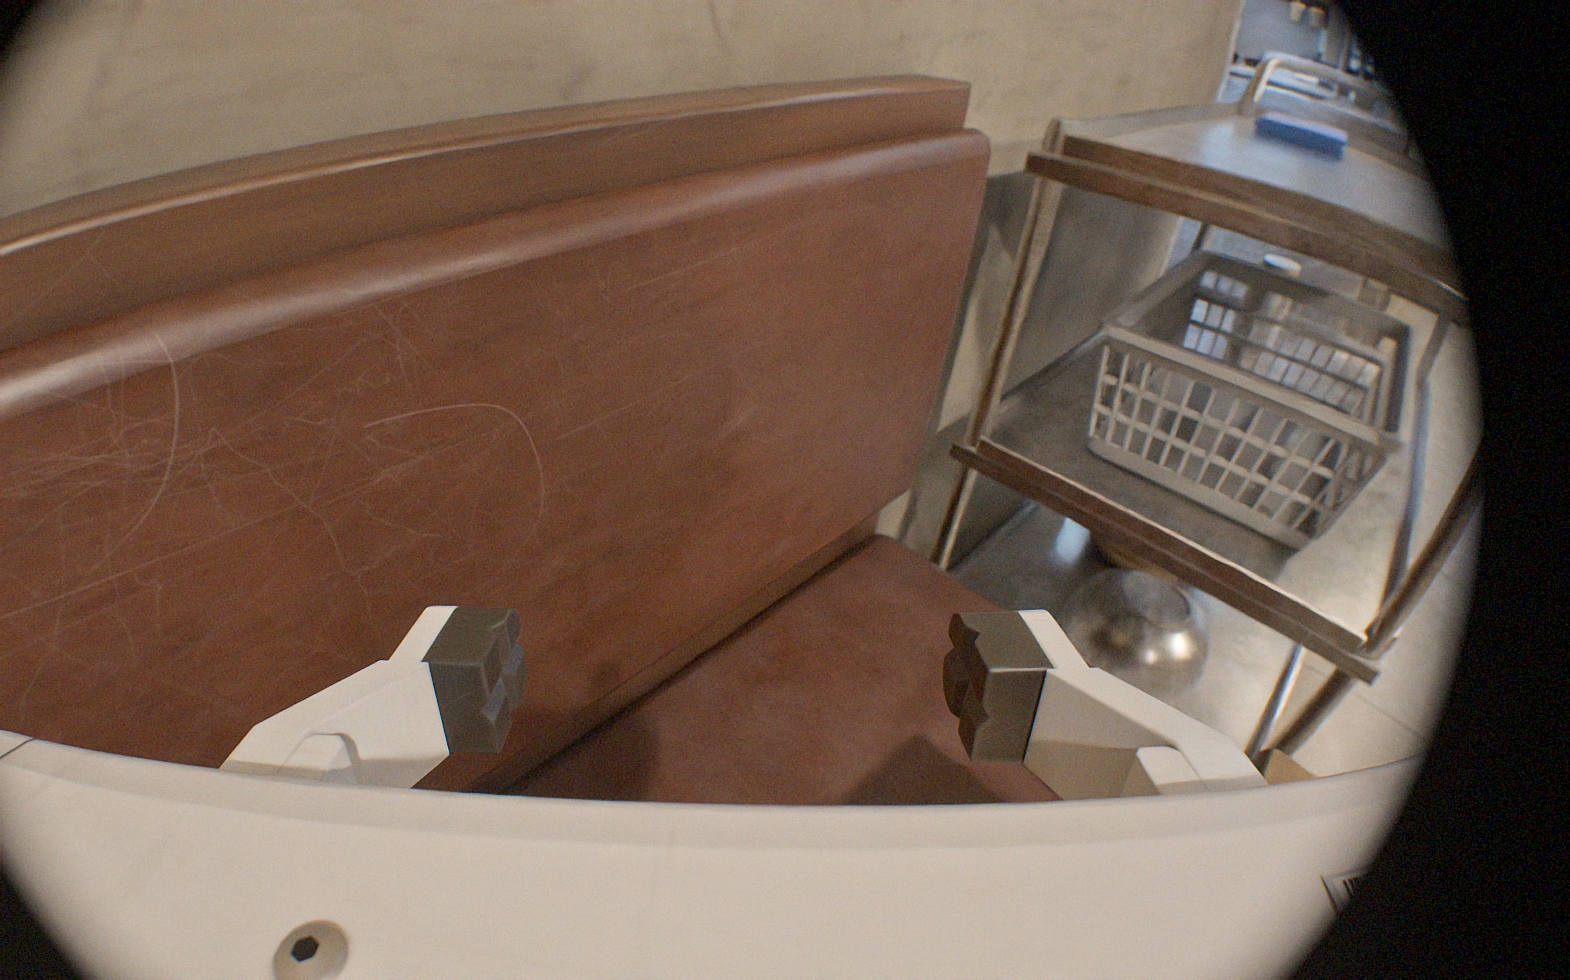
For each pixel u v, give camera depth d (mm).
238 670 282
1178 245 2035
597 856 58
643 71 381
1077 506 687
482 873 56
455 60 312
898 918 52
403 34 292
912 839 59
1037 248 630
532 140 302
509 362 305
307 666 306
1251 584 574
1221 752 74
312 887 54
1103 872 53
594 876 56
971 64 582
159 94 241
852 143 445
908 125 475
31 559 207
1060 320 1032
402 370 273
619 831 61
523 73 337
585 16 343
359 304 250
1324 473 571
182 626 257
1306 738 582
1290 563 613
